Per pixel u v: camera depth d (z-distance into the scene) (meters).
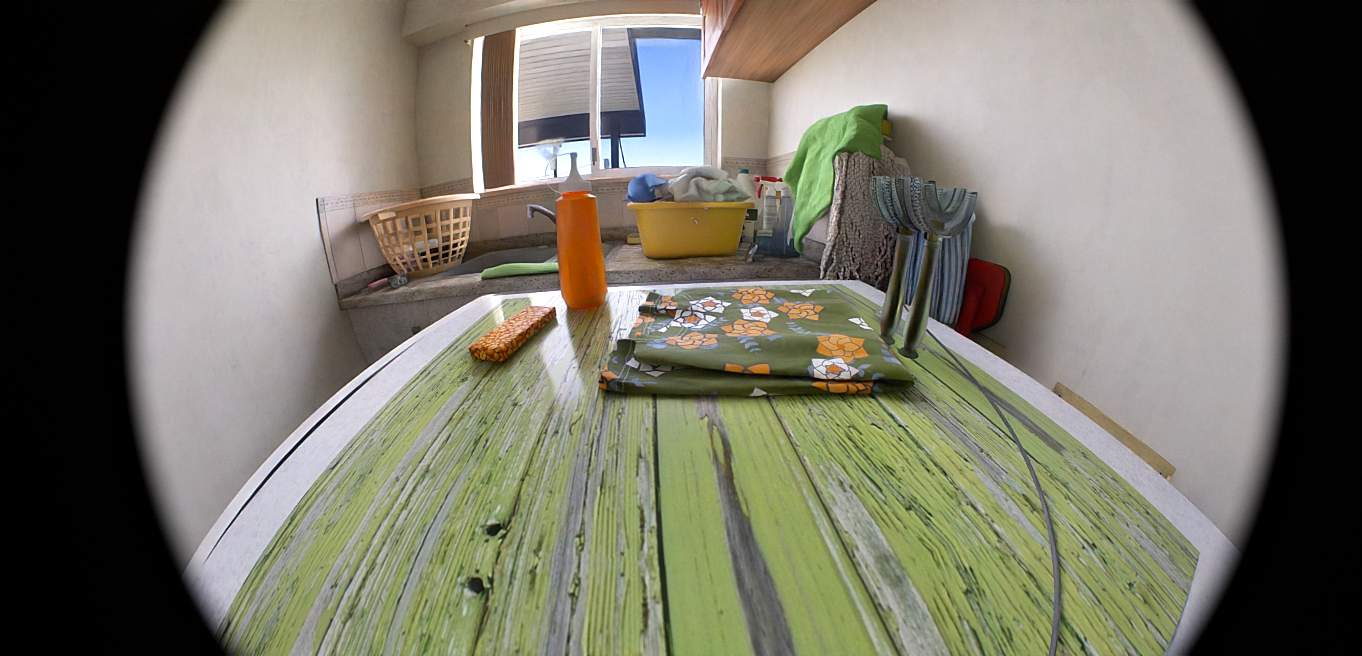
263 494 0.066
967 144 0.376
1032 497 0.110
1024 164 0.283
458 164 1.109
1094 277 0.210
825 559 0.109
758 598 0.095
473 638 0.064
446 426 0.174
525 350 0.284
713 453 0.173
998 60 0.260
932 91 0.413
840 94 0.707
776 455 0.170
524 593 0.088
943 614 0.073
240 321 0.278
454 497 0.124
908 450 0.164
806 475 0.155
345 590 0.055
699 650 0.076
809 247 0.991
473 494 0.129
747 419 0.201
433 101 0.952
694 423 0.197
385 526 0.094
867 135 0.490
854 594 0.092
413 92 0.886
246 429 0.261
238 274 0.265
